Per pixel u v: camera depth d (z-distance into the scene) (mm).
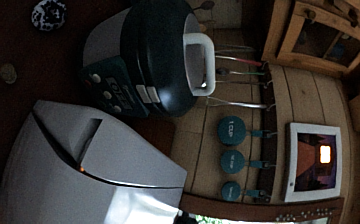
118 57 146
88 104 270
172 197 118
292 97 329
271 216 206
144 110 205
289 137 276
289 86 347
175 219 290
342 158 165
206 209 280
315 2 109
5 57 61
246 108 378
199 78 259
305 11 144
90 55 177
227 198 257
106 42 155
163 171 90
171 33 136
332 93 256
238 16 477
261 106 323
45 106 80
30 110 130
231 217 247
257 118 353
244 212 242
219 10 480
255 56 434
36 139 51
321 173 186
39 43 121
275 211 208
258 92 383
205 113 423
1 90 66
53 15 113
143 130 427
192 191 329
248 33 509
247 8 415
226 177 317
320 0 94
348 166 138
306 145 243
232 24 536
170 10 130
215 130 385
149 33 124
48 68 156
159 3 124
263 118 335
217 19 535
